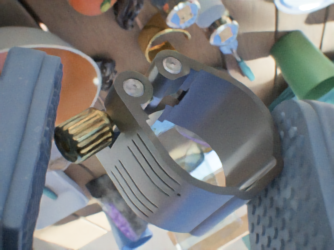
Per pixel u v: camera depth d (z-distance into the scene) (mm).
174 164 108
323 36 858
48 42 432
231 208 114
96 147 116
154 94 126
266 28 734
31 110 97
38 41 426
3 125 92
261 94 939
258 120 127
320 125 114
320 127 113
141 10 559
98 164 848
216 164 1090
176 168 108
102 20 541
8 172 86
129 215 870
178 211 118
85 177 868
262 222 128
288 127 122
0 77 103
